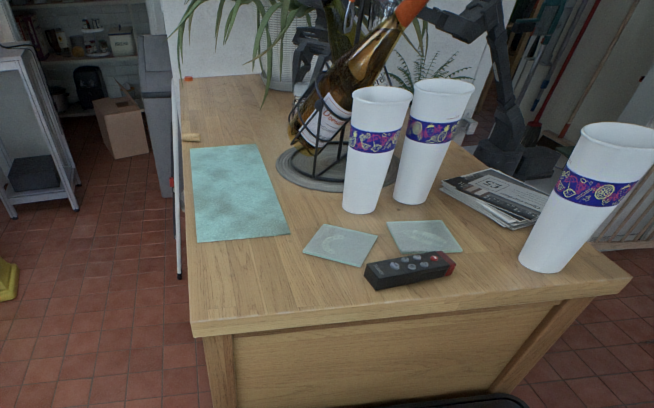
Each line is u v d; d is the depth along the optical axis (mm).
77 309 1944
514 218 616
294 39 852
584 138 442
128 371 1665
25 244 2365
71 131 3680
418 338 629
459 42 1332
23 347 1777
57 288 2064
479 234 619
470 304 540
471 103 1476
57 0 3169
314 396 725
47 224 2519
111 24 3518
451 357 681
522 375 728
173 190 1727
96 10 3435
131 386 1607
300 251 602
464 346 660
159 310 1921
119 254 2263
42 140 2760
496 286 532
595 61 2108
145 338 1793
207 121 1015
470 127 1480
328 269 569
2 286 1969
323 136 714
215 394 655
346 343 616
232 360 593
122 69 3779
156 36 2138
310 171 783
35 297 2018
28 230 2475
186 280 2078
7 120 2642
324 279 553
